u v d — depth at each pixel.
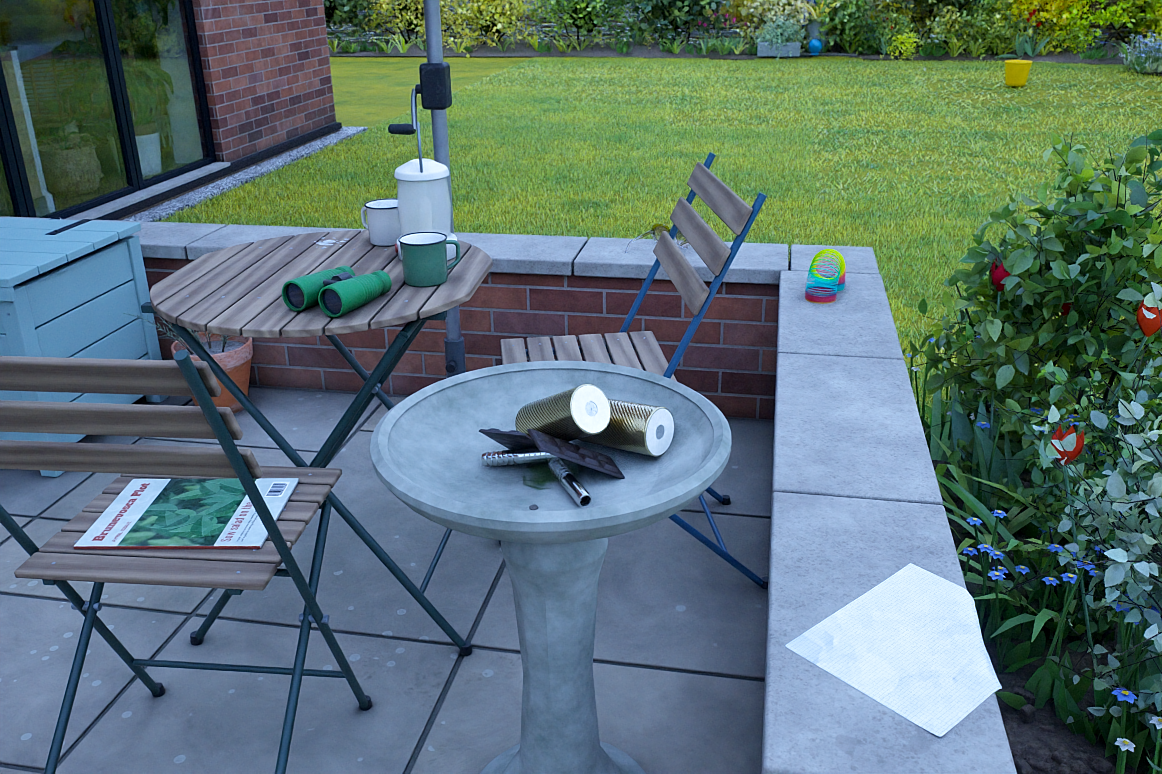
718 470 1.227
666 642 2.012
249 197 6.159
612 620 2.081
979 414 2.418
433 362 3.085
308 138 7.773
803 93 10.149
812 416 1.880
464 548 2.342
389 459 1.256
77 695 1.896
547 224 5.448
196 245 3.066
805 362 2.125
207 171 6.426
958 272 2.438
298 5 7.575
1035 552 2.087
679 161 6.931
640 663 1.956
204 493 1.640
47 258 2.611
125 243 2.928
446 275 1.852
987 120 8.406
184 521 1.559
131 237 2.951
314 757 1.739
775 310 2.813
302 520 1.573
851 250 2.898
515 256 2.898
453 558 2.304
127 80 6.148
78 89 6.008
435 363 3.085
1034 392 2.336
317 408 3.078
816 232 5.184
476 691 1.889
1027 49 12.650
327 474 1.707
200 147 6.701
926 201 5.771
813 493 1.624
